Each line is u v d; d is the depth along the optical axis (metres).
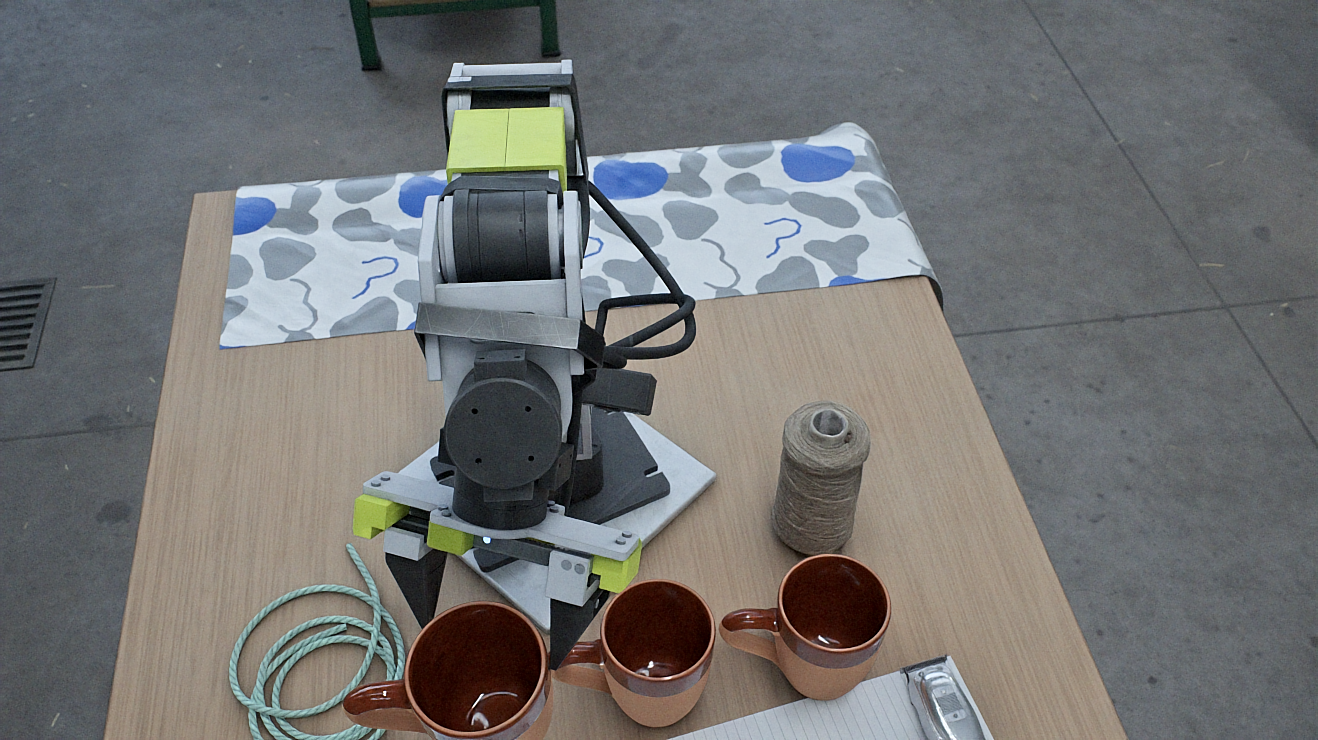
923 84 2.908
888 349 1.166
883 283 1.228
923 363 1.154
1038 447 2.159
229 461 1.064
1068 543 2.022
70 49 2.960
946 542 1.017
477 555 0.979
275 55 2.954
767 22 3.082
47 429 2.157
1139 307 2.403
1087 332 2.354
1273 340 2.346
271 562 0.995
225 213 1.287
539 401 0.562
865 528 1.025
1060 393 2.246
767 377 1.139
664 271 0.744
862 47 3.011
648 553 1.005
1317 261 2.501
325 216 1.281
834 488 0.924
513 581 0.974
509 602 0.972
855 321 1.191
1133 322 2.374
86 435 2.149
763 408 1.113
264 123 2.770
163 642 0.944
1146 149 2.747
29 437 2.143
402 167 2.669
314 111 2.803
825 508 0.941
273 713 0.894
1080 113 2.837
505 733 0.662
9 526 2.017
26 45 2.969
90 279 2.417
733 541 1.014
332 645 0.944
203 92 2.847
